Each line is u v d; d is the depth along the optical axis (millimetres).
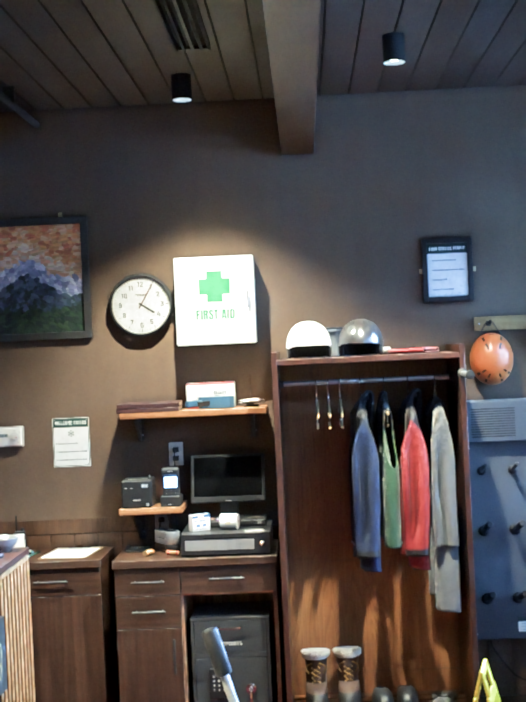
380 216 6437
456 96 6421
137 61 5498
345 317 6446
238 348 6463
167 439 6478
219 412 6248
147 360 6478
